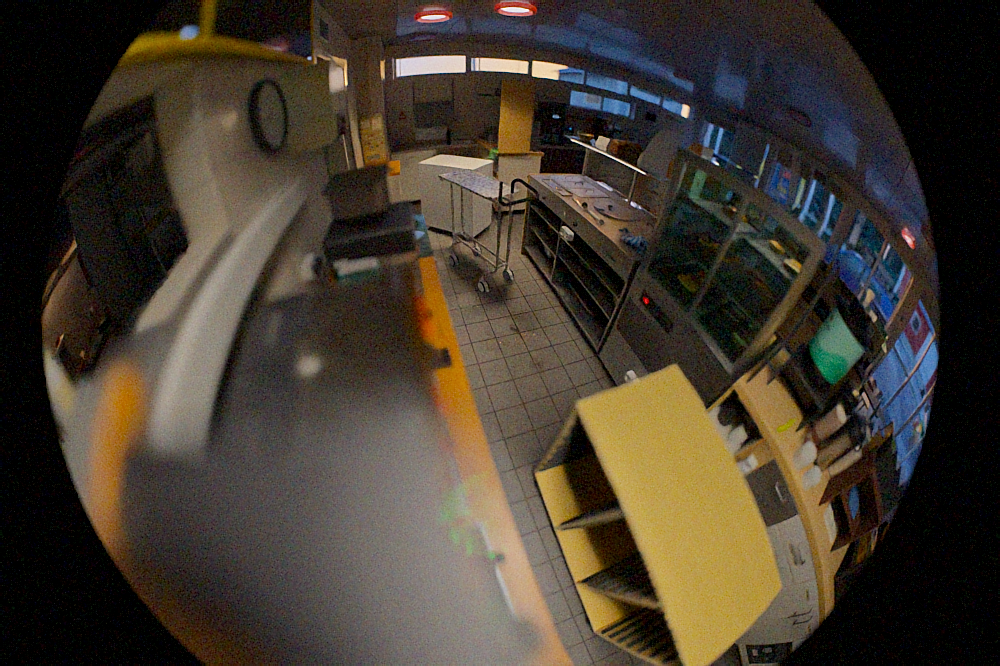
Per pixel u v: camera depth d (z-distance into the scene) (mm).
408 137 3587
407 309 504
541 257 2824
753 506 459
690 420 718
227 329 401
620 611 741
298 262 951
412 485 72
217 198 411
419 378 400
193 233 423
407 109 3269
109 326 665
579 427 878
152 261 1151
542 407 1786
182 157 287
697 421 712
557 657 299
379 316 490
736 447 905
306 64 711
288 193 762
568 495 1262
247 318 549
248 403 330
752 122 2834
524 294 2585
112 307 615
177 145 257
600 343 1936
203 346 315
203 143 305
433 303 1177
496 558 62
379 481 72
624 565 825
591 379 1943
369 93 2285
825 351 517
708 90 2359
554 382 1926
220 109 329
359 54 1912
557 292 2456
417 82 3011
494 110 3641
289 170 853
